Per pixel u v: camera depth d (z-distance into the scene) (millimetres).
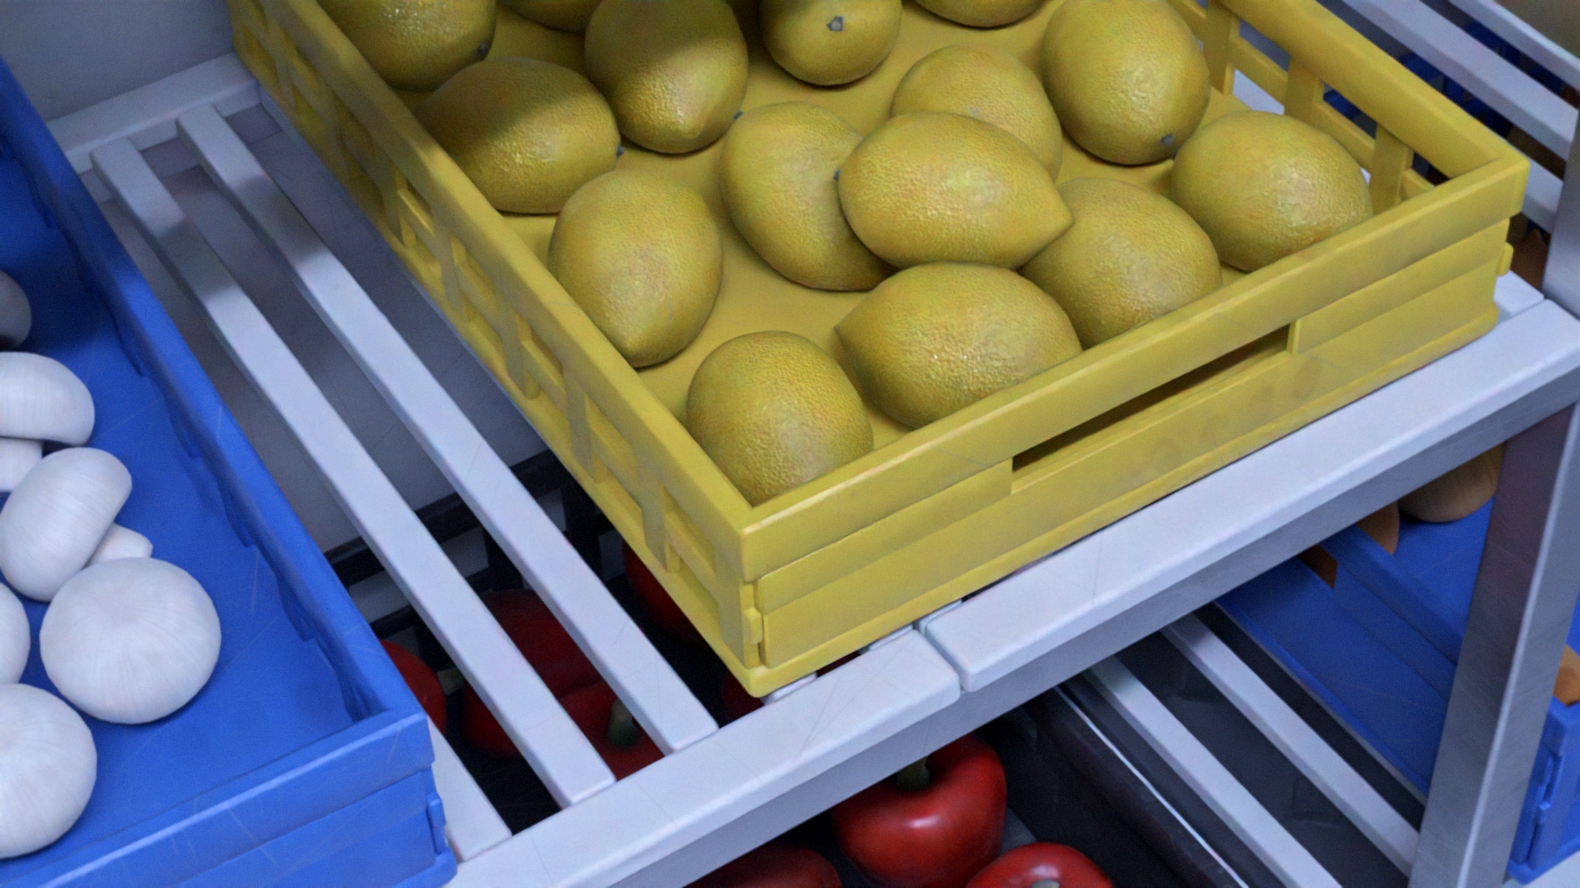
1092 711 1412
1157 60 917
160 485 854
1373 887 1465
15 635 767
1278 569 1282
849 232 884
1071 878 1112
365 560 1240
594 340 802
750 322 899
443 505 1251
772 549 753
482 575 1299
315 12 931
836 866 1226
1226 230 883
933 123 846
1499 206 852
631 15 941
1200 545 846
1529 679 1054
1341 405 873
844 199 858
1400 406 887
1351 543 1216
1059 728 1150
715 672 1313
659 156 966
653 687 812
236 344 932
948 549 801
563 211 877
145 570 766
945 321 821
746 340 821
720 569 772
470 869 765
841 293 908
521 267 828
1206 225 889
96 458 804
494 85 916
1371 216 879
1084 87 926
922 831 1138
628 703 816
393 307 1213
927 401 826
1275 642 1314
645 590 1268
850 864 1226
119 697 751
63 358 899
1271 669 1581
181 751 774
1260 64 951
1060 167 916
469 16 970
